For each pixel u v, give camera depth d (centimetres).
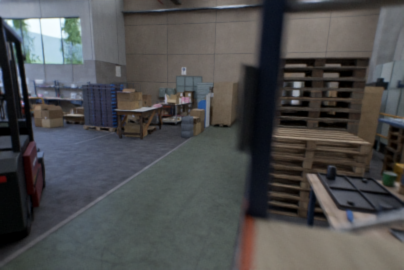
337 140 290.7
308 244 46.0
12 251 240.9
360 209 143.2
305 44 1120.9
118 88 859.2
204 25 1214.6
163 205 335.5
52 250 242.2
